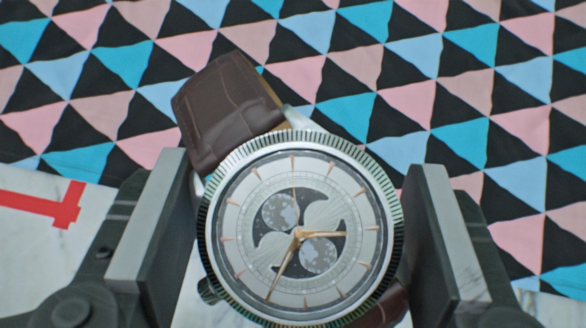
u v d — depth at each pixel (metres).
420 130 0.360
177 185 0.085
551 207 0.342
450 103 0.369
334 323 0.087
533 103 0.372
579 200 0.342
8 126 0.347
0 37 0.372
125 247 0.072
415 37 0.389
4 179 0.334
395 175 0.347
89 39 0.370
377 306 0.090
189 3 0.390
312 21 0.389
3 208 0.327
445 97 0.371
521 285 0.324
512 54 0.387
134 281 0.068
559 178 0.350
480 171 0.351
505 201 0.344
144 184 0.090
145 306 0.073
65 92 0.354
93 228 0.326
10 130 0.346
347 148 0.083
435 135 0.360
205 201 0.085
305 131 0.083
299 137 0.083
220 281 0.086
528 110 0.370
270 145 0.083
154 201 0.081
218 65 0.096
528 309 0.320
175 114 0.097
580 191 0.344
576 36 0.392
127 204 0.086
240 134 0.088
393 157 0.352
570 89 0.374
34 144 0.340
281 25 0.387
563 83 0.377
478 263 0.074
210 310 0.311
